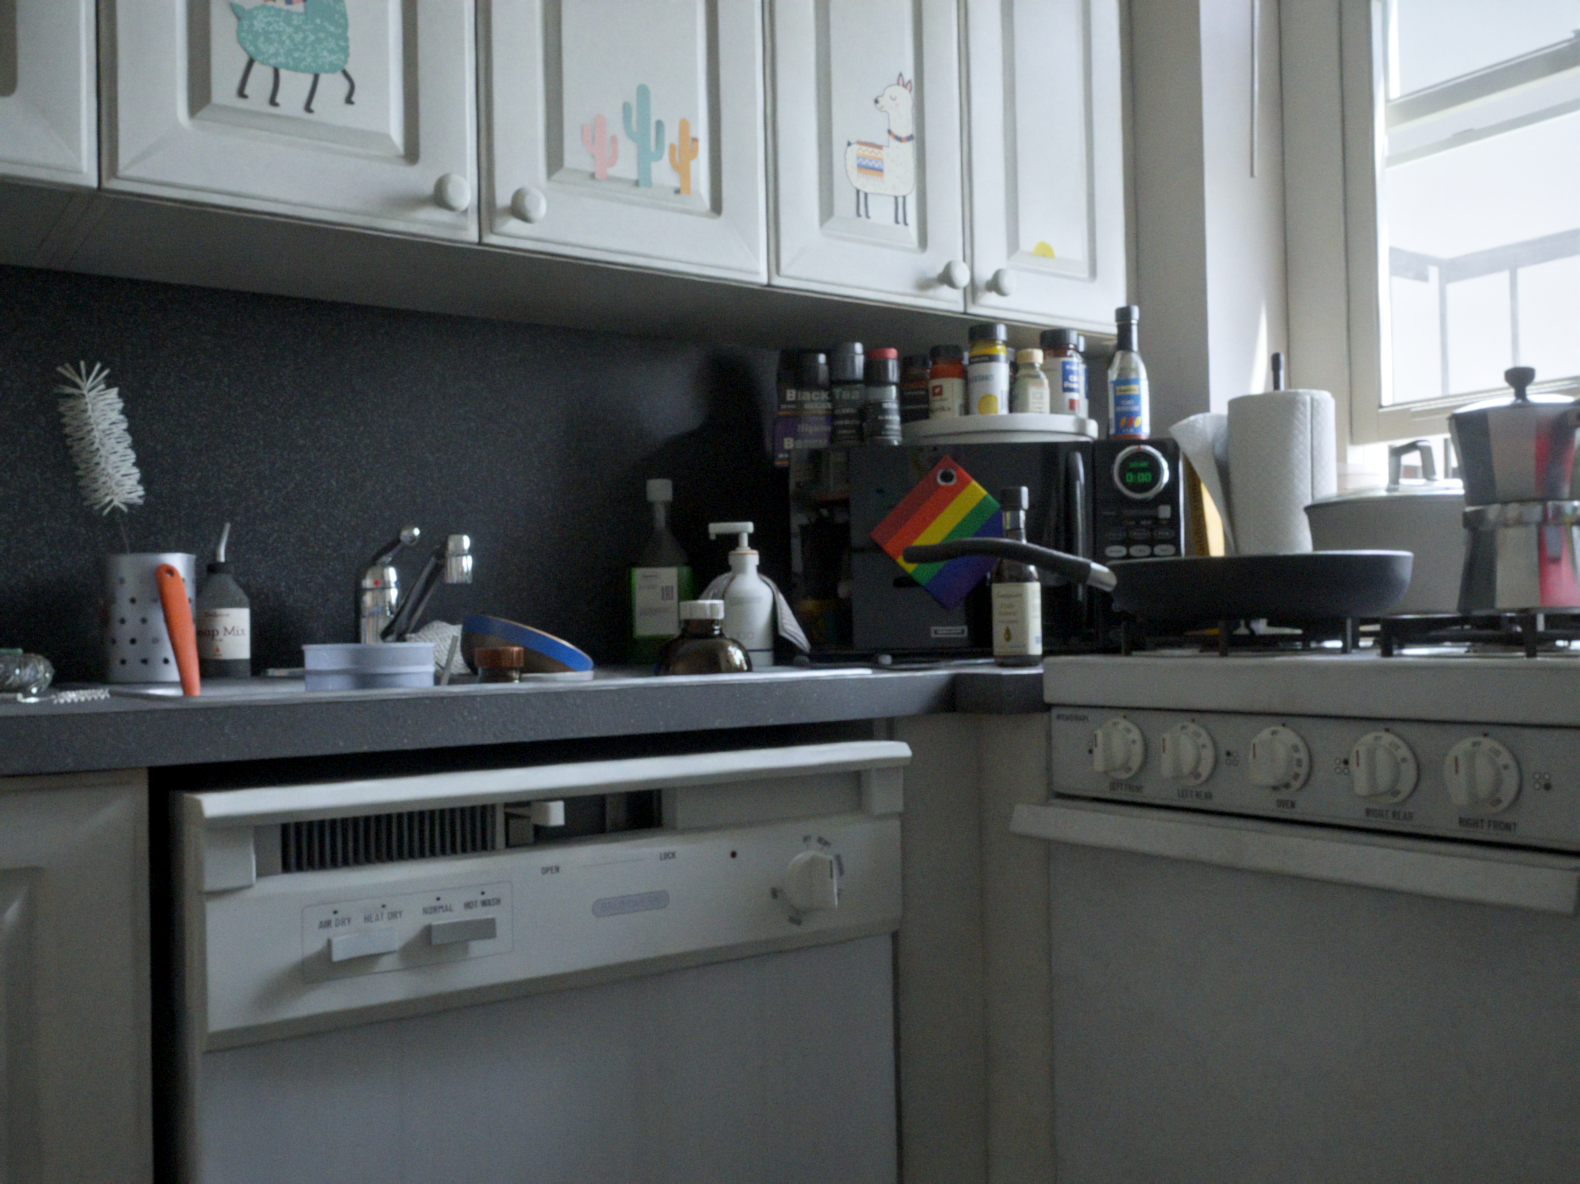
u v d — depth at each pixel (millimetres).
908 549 1291
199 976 960
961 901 1391
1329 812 1090
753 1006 1216
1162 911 1208
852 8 1707
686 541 1926
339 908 1003
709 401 1952
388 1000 1021
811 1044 1249
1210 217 1970
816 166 1680
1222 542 1739
